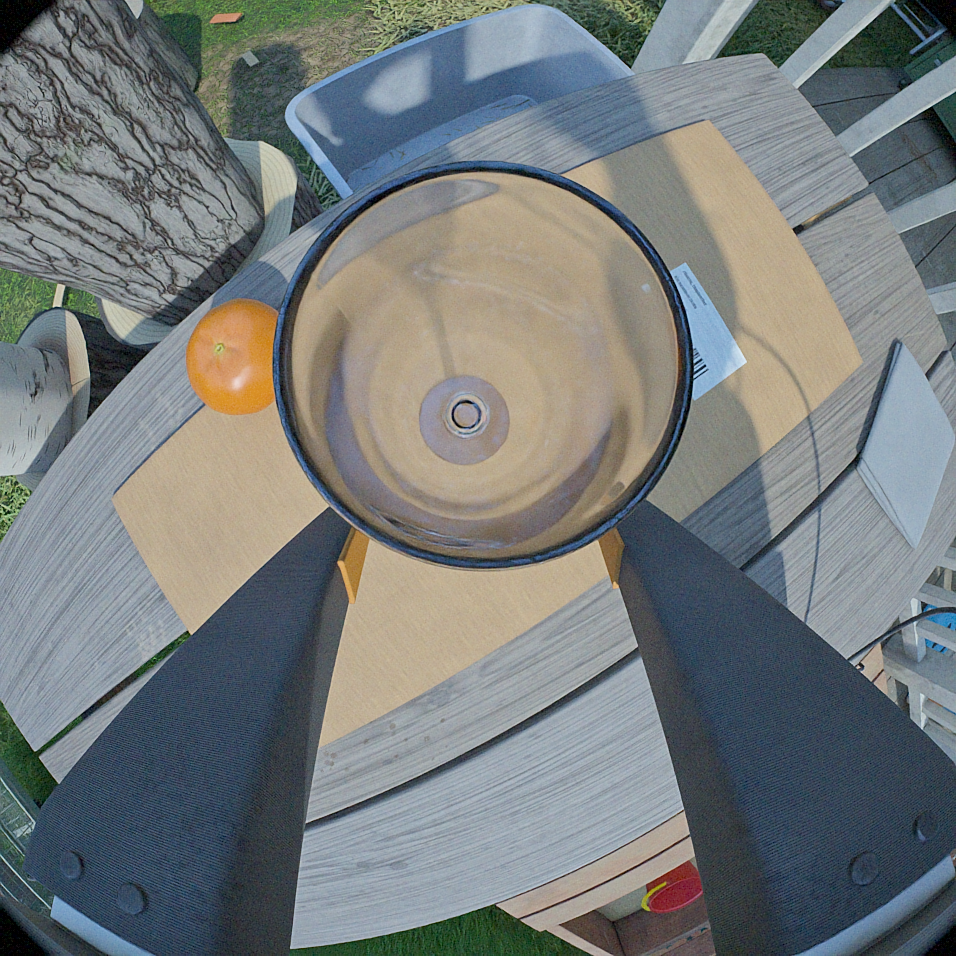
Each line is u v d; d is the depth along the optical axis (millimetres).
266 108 773
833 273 280
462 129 779
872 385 289
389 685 278
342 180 536
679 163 263
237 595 77
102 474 260
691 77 261
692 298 271
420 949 842
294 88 773
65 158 139
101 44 96
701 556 81
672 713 60
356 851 294
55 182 145
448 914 305
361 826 291
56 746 272
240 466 263
